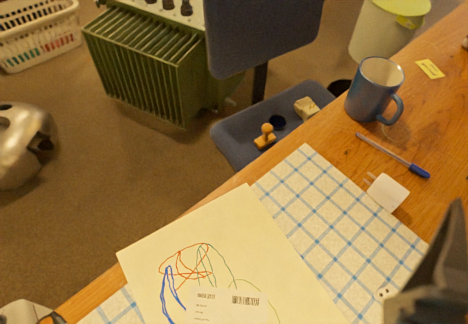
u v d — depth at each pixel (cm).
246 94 166.6
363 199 50.2
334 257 44.6
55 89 160.2
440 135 59.6
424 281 20.2
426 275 20.2
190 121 153.7
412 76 69.0
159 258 42.9
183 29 122.0
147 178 134.4
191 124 152.7
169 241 44.4
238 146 91.3
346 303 41.1
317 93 106.0
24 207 123.4
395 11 156.3
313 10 86.8
